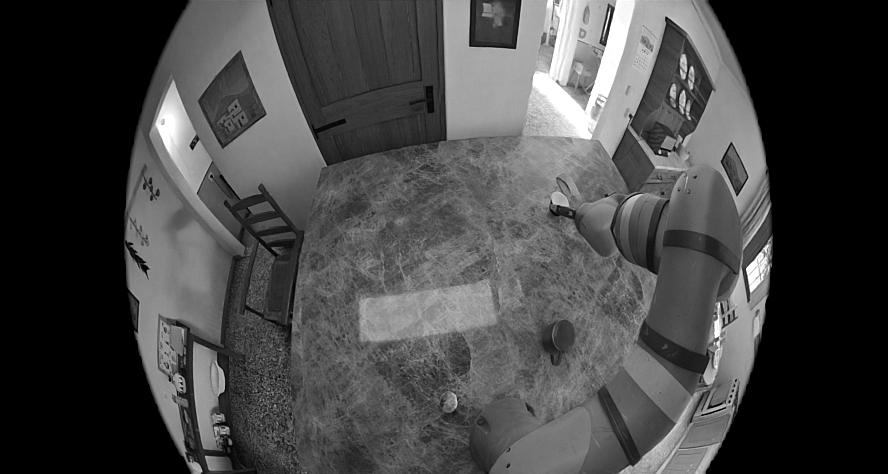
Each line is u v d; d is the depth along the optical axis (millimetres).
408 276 720
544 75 3643
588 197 873
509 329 627
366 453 436
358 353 594
